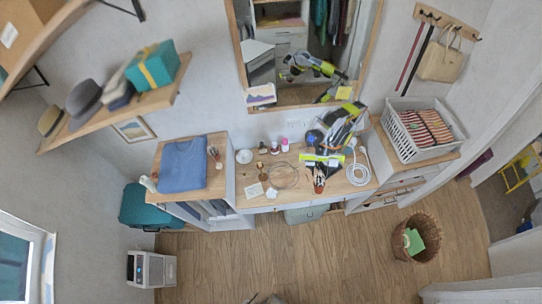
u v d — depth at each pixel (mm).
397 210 1615
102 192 1025
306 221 1595
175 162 889
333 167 723
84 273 646
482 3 274
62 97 555
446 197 1591
